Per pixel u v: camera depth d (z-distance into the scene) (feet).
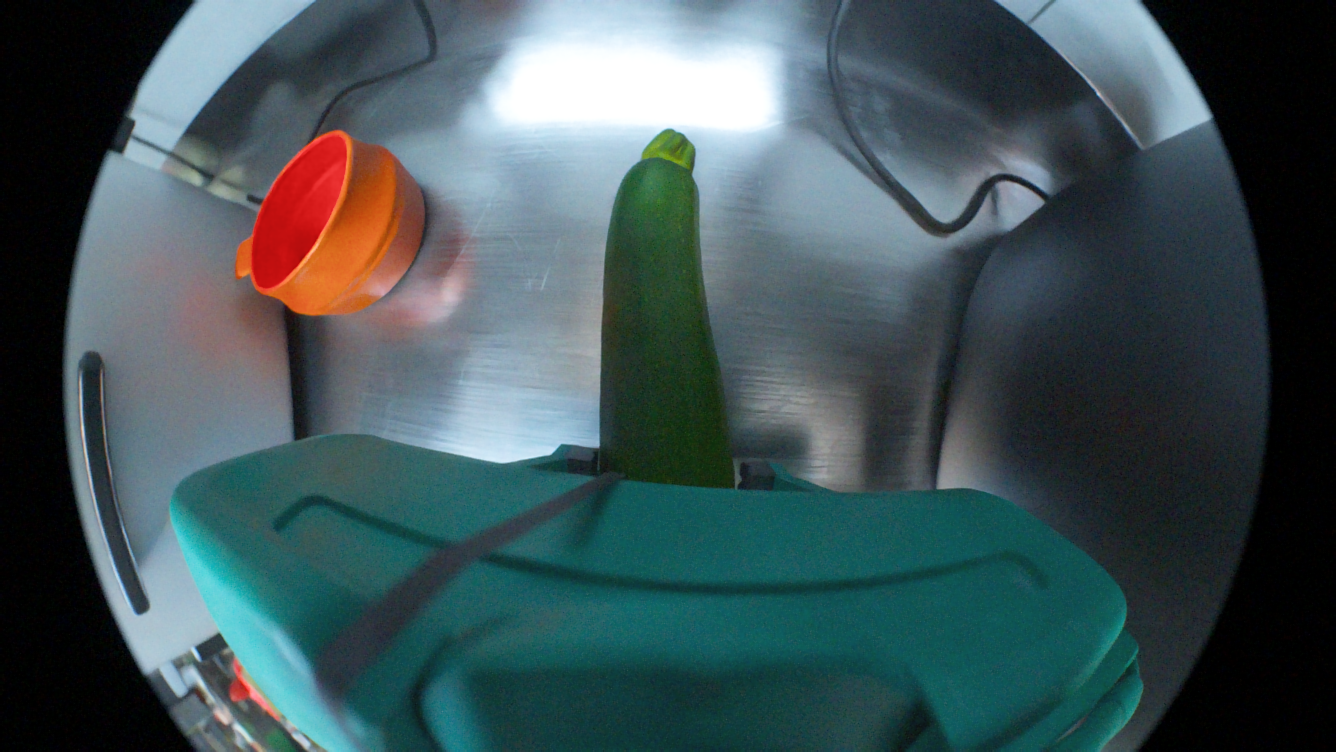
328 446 0.216
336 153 0.371
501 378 0.516
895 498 0.256
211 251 0.261
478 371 0.516
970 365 0.445
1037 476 0.266
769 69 0.520
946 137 0.524
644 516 0.218
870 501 0.252
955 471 0.444
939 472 0.494
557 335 0.517
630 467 0.369
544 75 0.516
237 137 0.420
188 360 0.212
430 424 0.515
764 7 0.429
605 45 0.517
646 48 0.518
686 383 0.378
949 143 0.524
